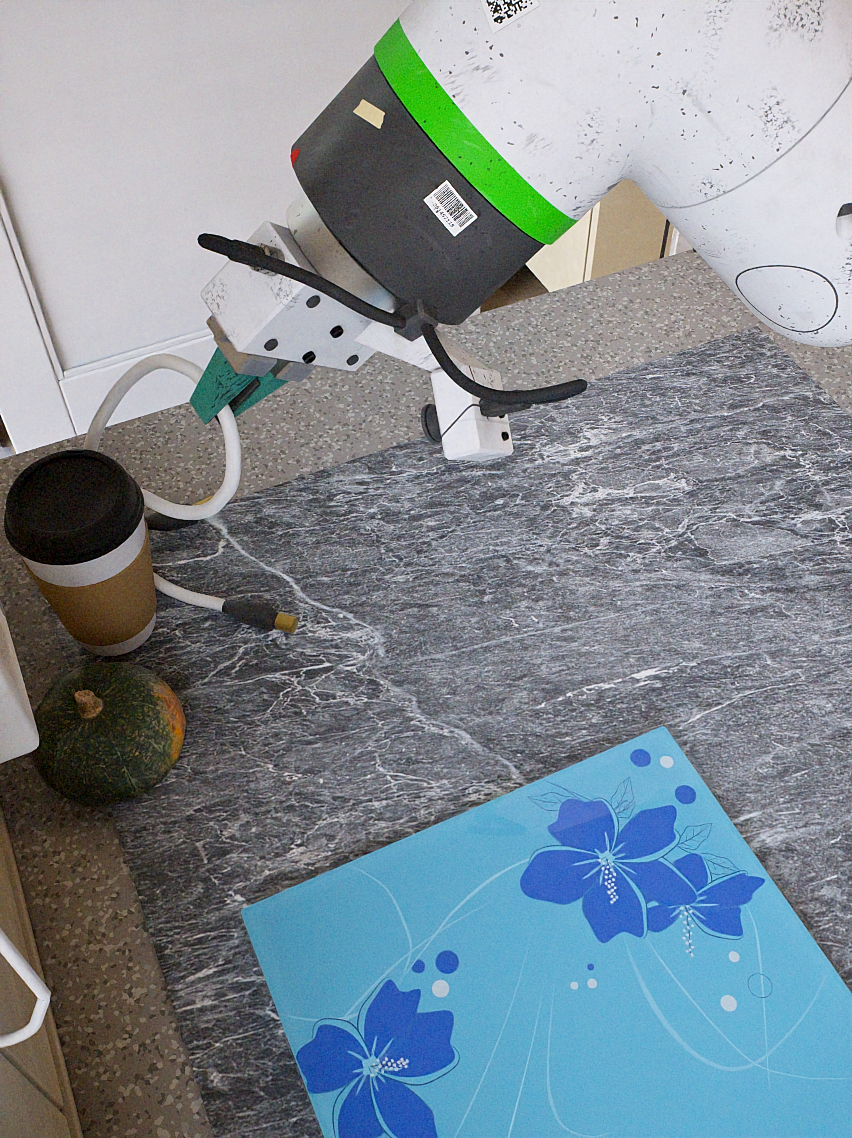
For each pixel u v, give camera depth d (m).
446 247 0.423
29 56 1.490
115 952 0.502
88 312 1.804
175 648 0.606
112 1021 0.483
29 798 0.551
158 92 1.602
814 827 0.536
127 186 1.682
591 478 0.684
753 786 0.551
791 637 0.608
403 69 0.404
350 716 0.578
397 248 0.422
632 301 0.797
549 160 0.403
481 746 0.566
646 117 0.401
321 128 0.430
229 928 0.507
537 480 0.684
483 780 0.554
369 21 1.669
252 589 0.631
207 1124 0.457
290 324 0.456
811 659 0.598
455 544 0.651
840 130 0.407
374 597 0.627
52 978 0.495
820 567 0.639
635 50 0.381
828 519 0.662
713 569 0.638
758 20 0.380
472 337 0.773
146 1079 0.468
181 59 1.583
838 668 0.594
